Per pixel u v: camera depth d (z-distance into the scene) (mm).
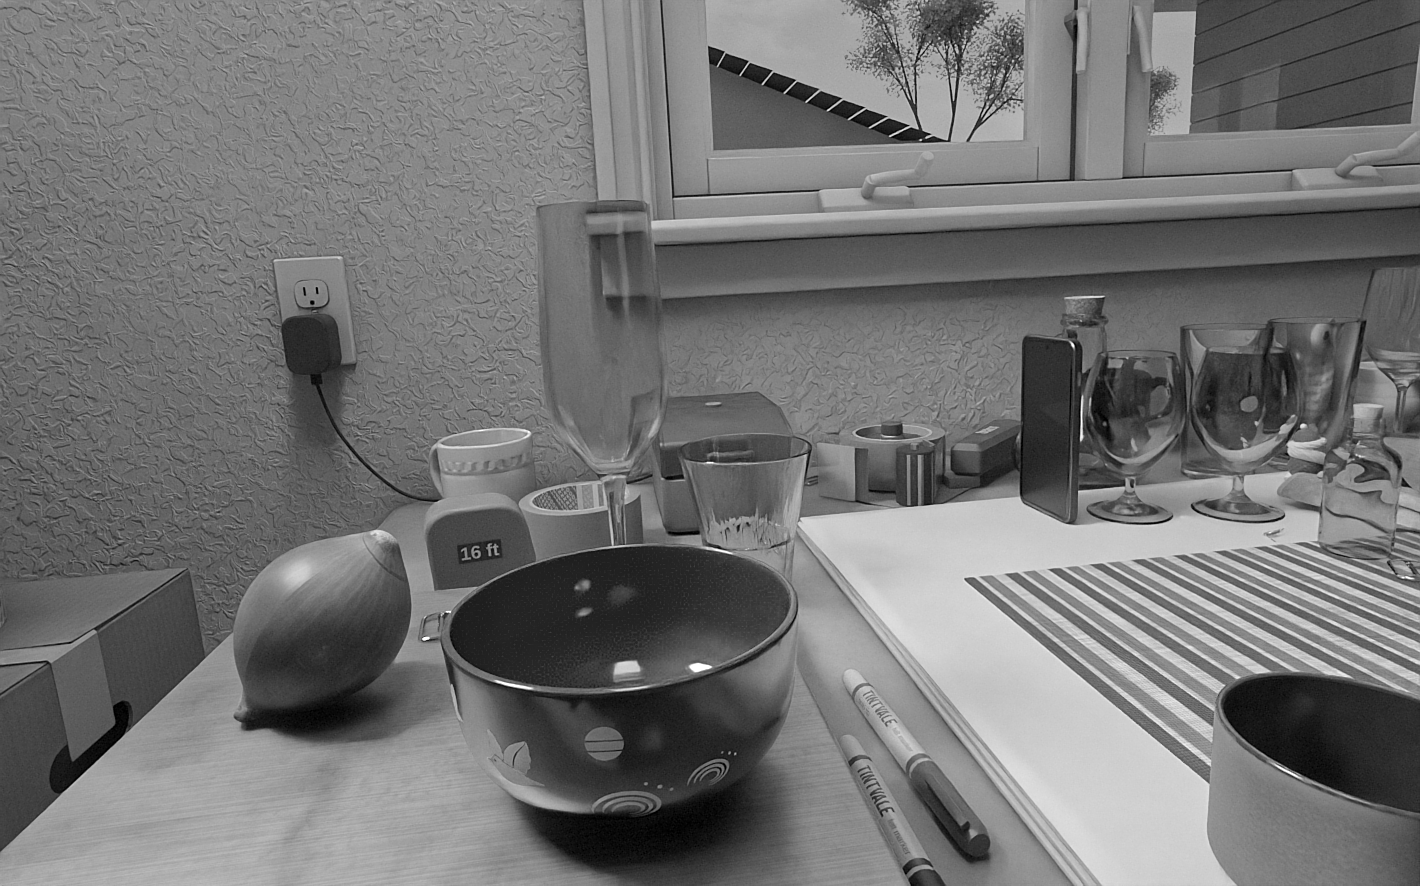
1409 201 918
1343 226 946
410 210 828
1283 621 440
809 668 455
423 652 403
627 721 232
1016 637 444
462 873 249
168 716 355
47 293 800
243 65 785
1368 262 972
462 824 272
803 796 276
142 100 780
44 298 800
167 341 821
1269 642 418
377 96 805
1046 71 997
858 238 877
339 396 852
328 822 277
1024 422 670
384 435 865
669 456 683
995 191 986
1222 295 956
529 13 808
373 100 805
